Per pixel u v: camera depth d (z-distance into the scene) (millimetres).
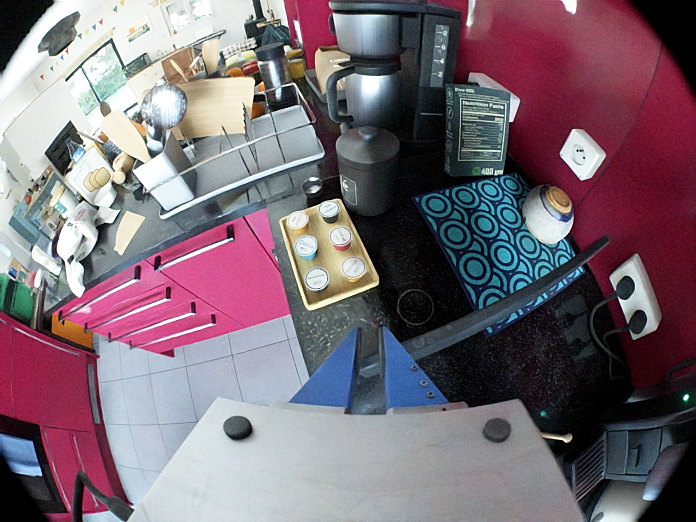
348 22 285
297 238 436
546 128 362
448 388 313
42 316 778
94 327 602
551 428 249
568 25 148
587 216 340
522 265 379
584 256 127
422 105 421
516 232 410
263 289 869
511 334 335
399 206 457
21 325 518
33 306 737
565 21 146
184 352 1255
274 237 448
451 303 369
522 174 483
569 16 128
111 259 472
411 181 483
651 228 180
